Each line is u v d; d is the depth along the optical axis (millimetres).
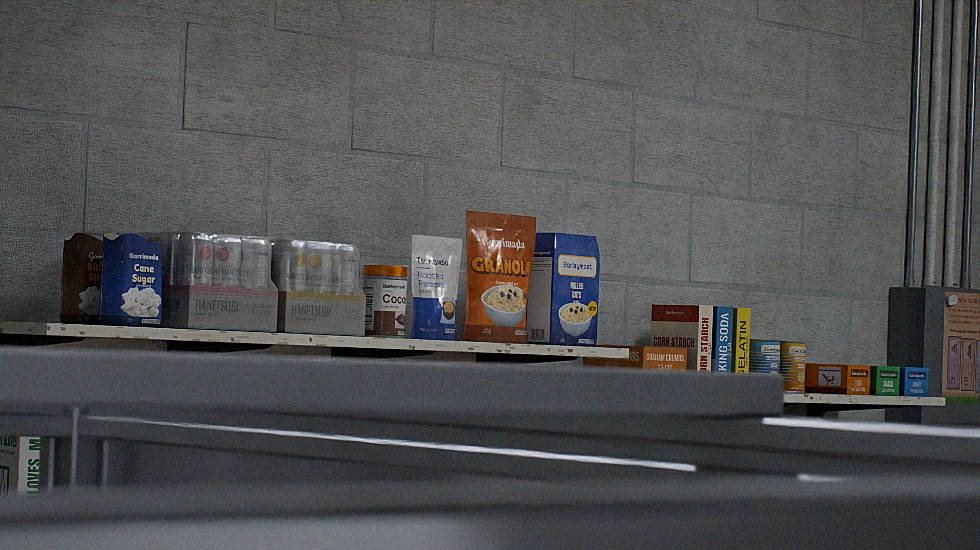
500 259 4404
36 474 3735
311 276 4034
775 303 5395
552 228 4862
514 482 998
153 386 663
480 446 947
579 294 4556
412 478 1039
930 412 5647
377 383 724
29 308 3950
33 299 3955
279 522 270
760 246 5353
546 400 778
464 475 1023
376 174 4508
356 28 4469
